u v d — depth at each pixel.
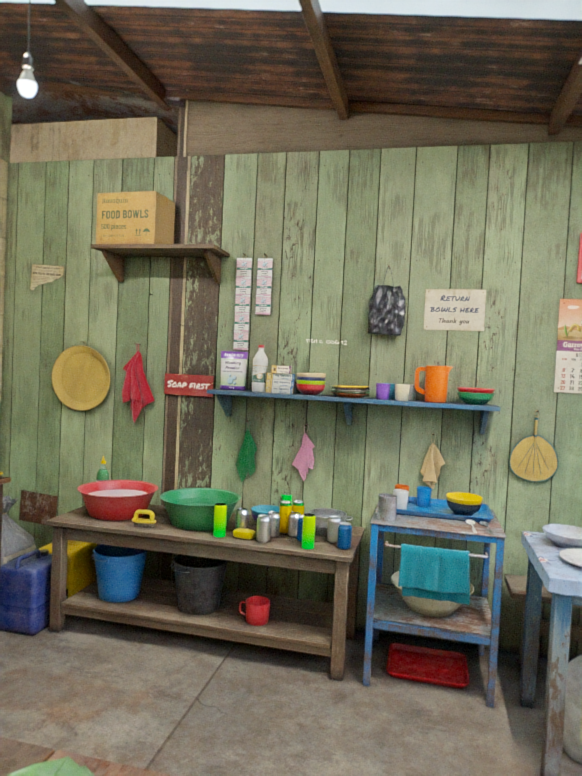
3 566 2.960
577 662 2.242
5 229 3.582
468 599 2.464
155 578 3.425
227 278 3.275
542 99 2.770
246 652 2.864
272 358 3.228
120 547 3.205
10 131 3.647
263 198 3.216
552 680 2.009
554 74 2.541
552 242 2.884
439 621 2.620
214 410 3.315
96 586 3.190
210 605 2.902
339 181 3.115
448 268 2.999
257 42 2.686
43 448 3.573
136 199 3.125
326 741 2.209
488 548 2.923
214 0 2.408
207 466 3.331
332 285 3.138
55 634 2.952
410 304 3.048
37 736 2.156
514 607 2.970
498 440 2.967
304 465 3.175
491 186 2.943
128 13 2.601
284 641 2.705
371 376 3.104
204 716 2.329
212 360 3.307
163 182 3.348
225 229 3.270
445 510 2.860
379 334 3.056
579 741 2.146
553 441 2.908
